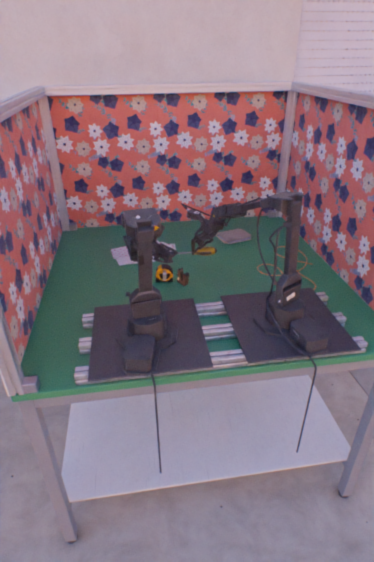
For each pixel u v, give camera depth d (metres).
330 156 1.709
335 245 1.729
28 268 1.425
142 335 1.207
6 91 1.854
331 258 1.775
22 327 1.295
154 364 1.159
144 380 1.178
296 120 2.018
